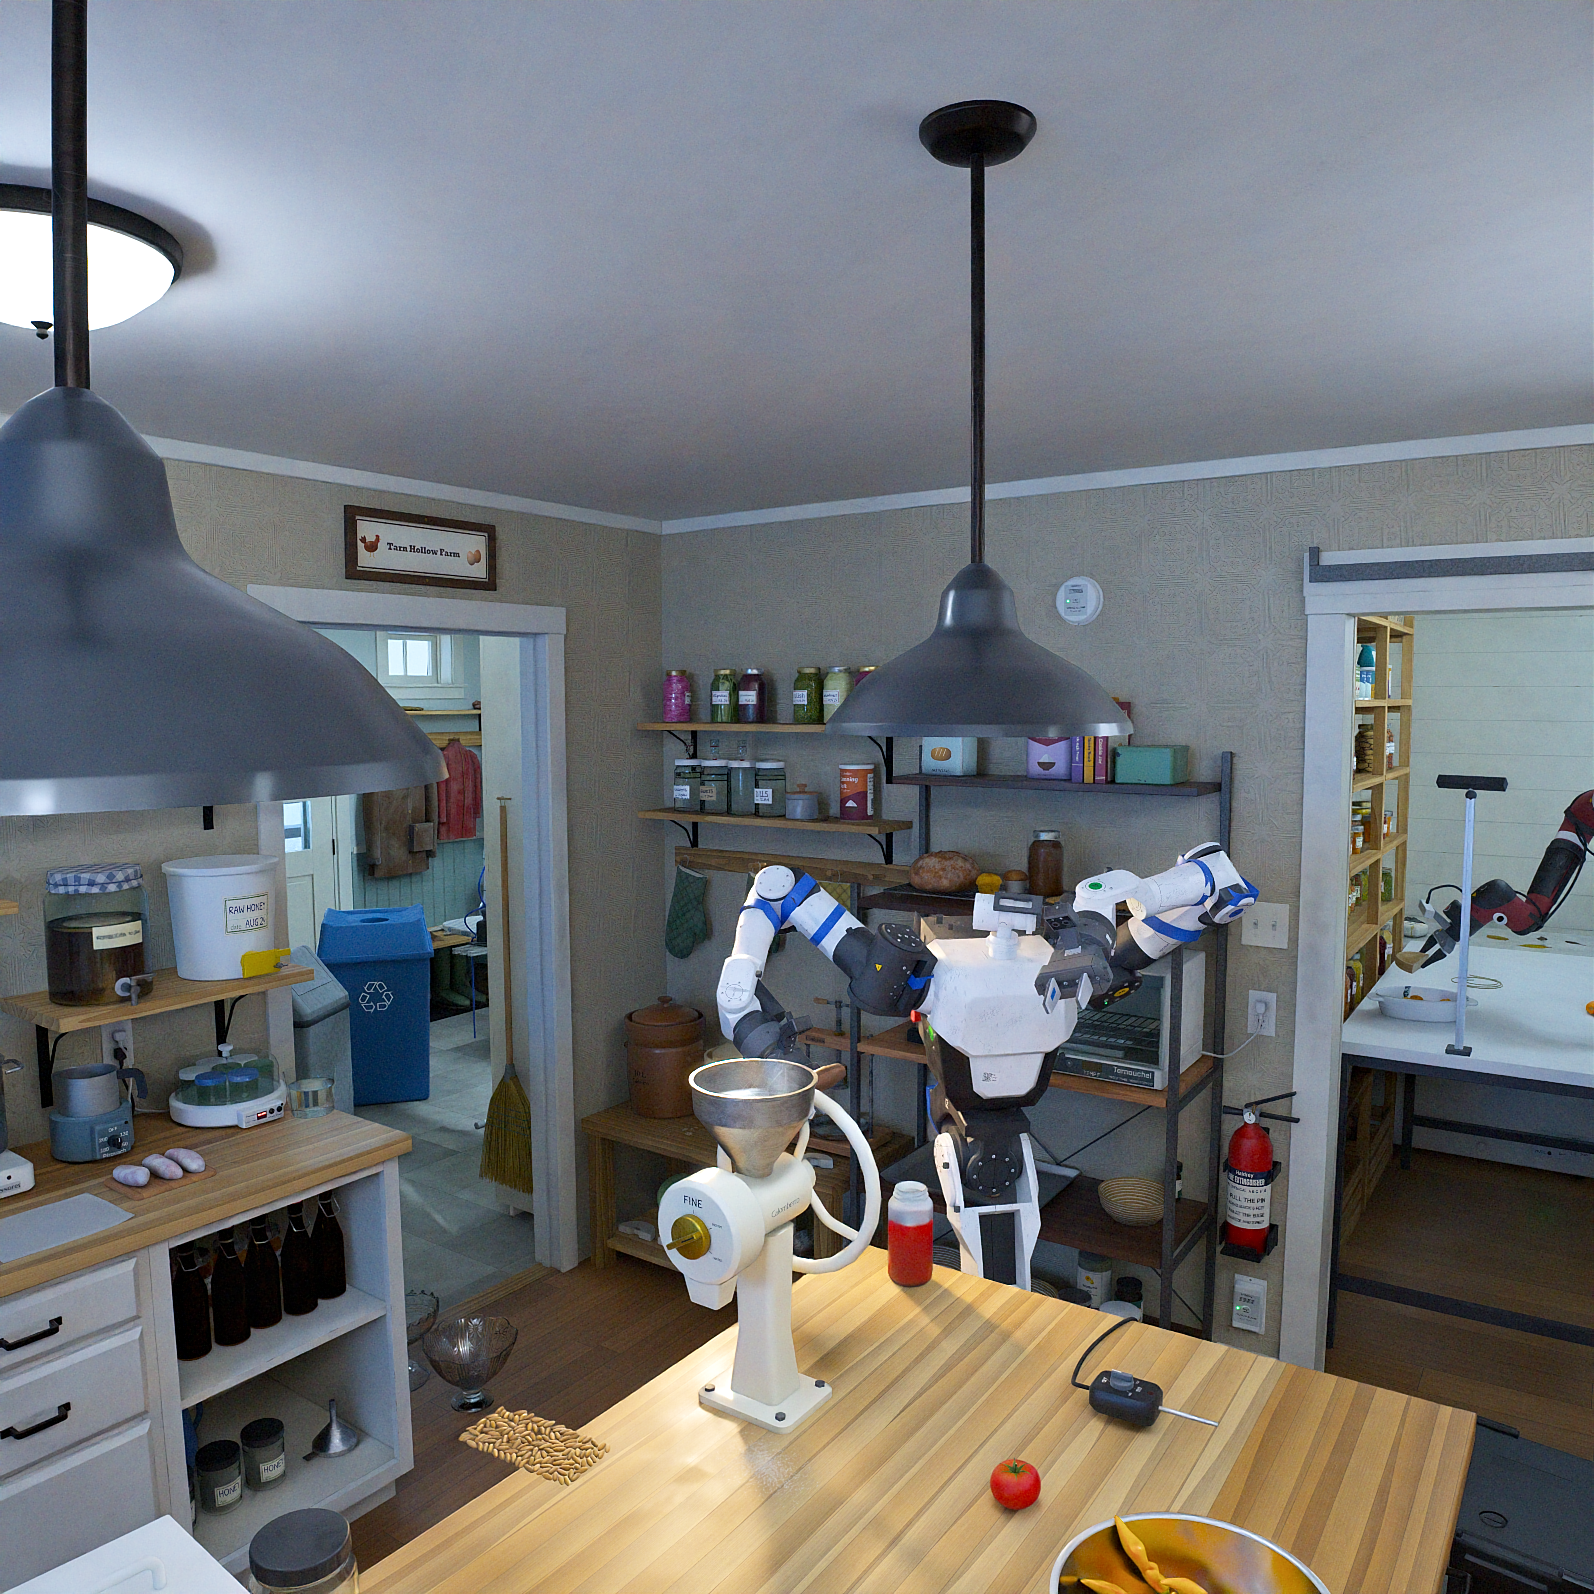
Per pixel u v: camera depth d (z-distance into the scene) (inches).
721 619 156.78
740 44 42.65
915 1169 134.51
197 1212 86.37
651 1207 165.76
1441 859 204.77
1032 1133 136.37
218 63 42.97
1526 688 195.54
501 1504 54.27
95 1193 88.77
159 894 107.64
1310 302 70.94
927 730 45.38
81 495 19.84
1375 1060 126.66
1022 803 134.40
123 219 55.57
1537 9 39.23
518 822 162.03
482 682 164.27
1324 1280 121.84
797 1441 59.23
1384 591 110.99
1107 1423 60.38
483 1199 174.00
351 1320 101.25
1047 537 130.54
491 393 92.54
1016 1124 89.28
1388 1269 149.44
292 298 69.48
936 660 47.76
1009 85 45.62
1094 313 73.64
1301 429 105.27
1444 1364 127.11
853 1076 130.09
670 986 166.19
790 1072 63.57
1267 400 95.03
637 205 57.11
